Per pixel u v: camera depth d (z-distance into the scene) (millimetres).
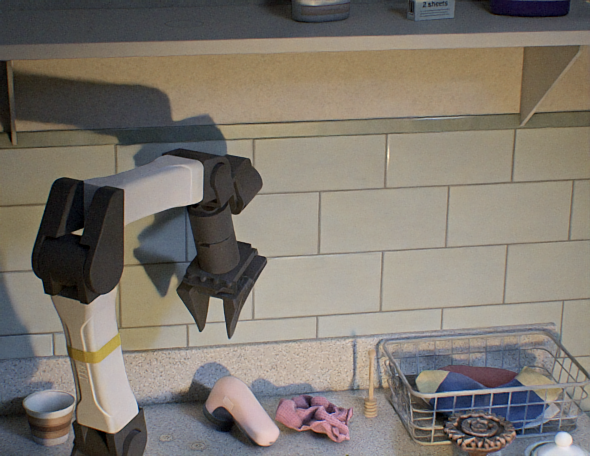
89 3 1951
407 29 1840
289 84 2045
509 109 2126
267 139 2062
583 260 2231
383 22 1885
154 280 2099
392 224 2145
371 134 2093
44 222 1639
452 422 1930
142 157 2033
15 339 2087
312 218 2116
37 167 2008
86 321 1644
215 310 2135
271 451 2014
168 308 2118
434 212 2153
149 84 2005
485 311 2226
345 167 2100
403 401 2175
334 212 2120
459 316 2220
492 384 2127
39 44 1717
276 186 2088
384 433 2072
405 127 2094
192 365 2142
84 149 2013
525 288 2226
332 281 2157
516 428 2058
